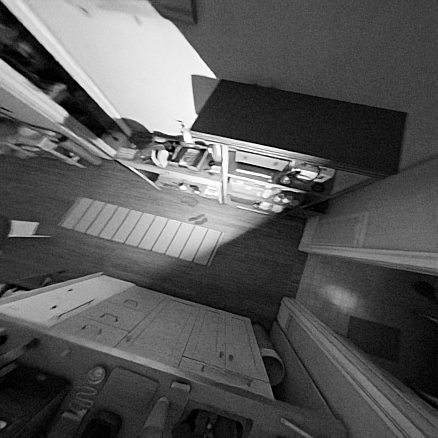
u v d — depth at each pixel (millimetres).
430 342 1488
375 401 595
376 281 1642
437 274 637
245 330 1239
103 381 688
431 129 657
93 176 1993
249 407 664
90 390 679
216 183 1156
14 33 1759
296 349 1127
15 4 573
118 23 565
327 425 648
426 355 1458
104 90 901
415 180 832
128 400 658
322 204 1597
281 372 1088
